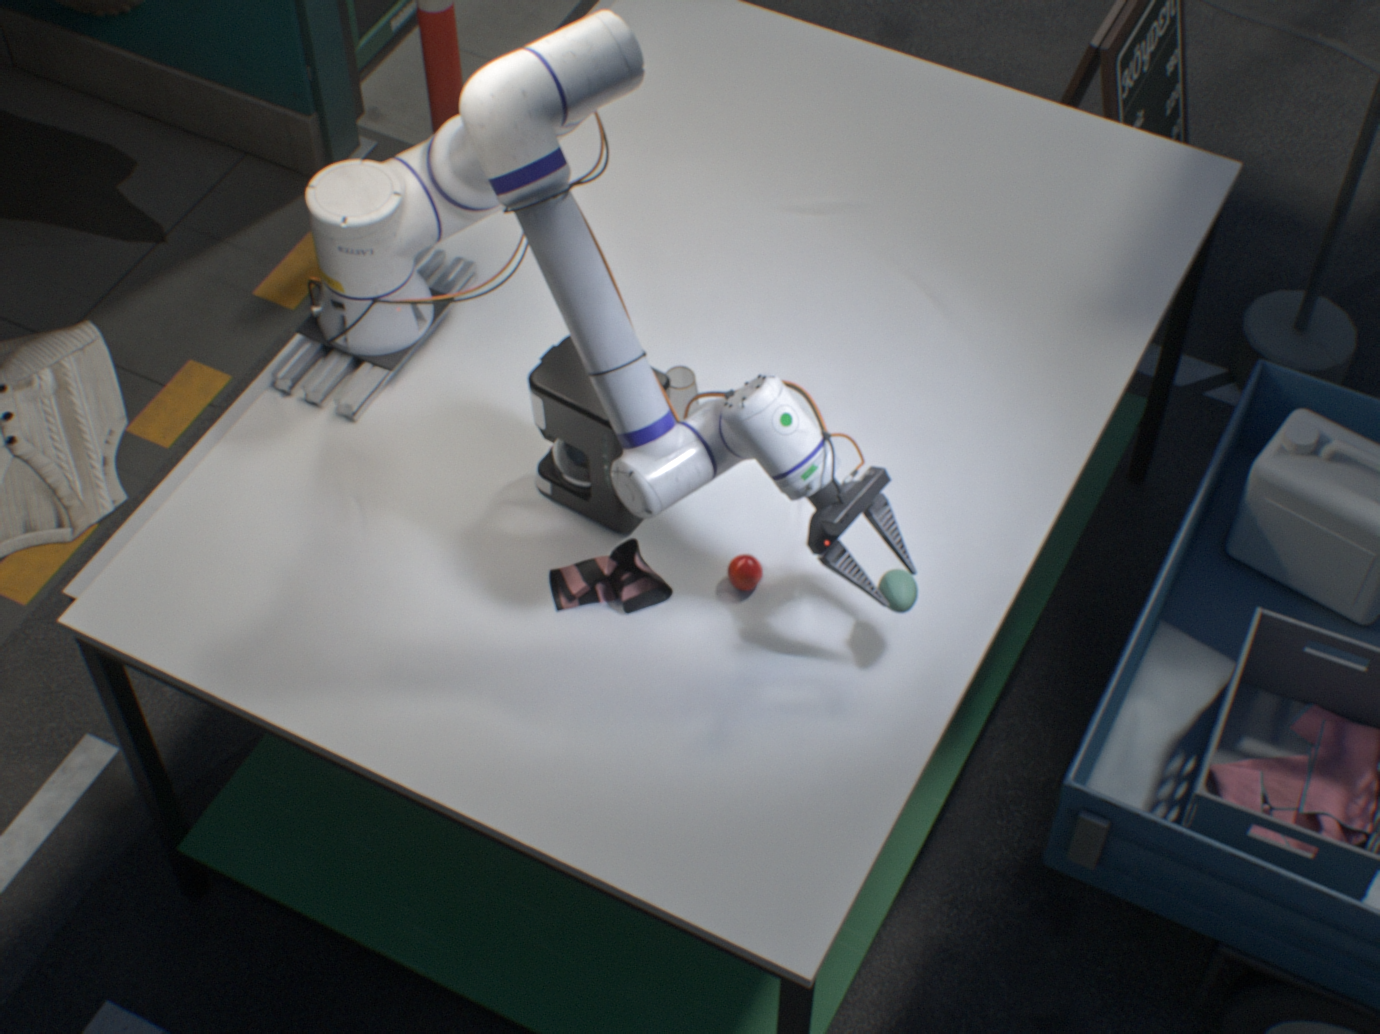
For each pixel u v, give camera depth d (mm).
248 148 5112
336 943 3726
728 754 2920
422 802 2893
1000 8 5540
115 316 4762
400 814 3638
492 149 2700
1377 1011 3143
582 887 3545
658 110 3842
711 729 2947
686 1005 3404
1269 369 3675
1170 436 4539
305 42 4767
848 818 2853
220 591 3103
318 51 4797
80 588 3109
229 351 4691
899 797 2875
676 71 3917
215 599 3093
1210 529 3728
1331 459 3487
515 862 3576
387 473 3257
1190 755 3414
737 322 3481
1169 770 3395
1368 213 5016
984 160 3755
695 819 2850
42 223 4966
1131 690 3498
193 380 4630
